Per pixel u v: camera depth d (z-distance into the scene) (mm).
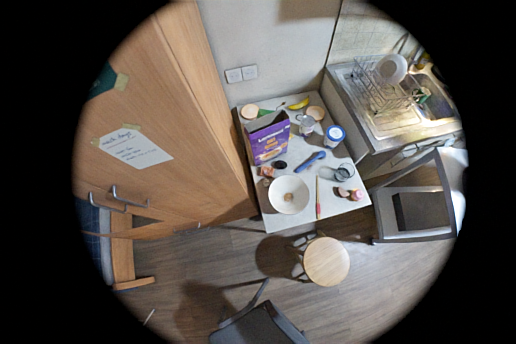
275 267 1396
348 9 676
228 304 1294
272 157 919
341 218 1530
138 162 377
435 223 1171
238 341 828
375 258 1391
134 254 1440
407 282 1294
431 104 1014
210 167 493
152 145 339
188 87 257
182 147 375
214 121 422
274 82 1018
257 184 892
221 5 582
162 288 1336
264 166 903
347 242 1451
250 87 1009
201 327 1223
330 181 889
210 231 1516
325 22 737
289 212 765
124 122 265
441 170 744
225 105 843
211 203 825
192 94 273
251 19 665
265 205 851
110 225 748
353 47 885
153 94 238
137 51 175
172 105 267
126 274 1085
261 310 893
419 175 1658
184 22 299
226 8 599
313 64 958
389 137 785
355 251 1421
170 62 203
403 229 1202
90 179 375
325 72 1003
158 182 493
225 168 523
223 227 1527
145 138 315
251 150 775
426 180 1635
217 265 1409
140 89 223
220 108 608
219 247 1464
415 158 1279
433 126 804
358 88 875
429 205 1226
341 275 972
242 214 1292
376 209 1349
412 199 1251
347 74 949
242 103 1110
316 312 1256
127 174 408
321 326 1213
